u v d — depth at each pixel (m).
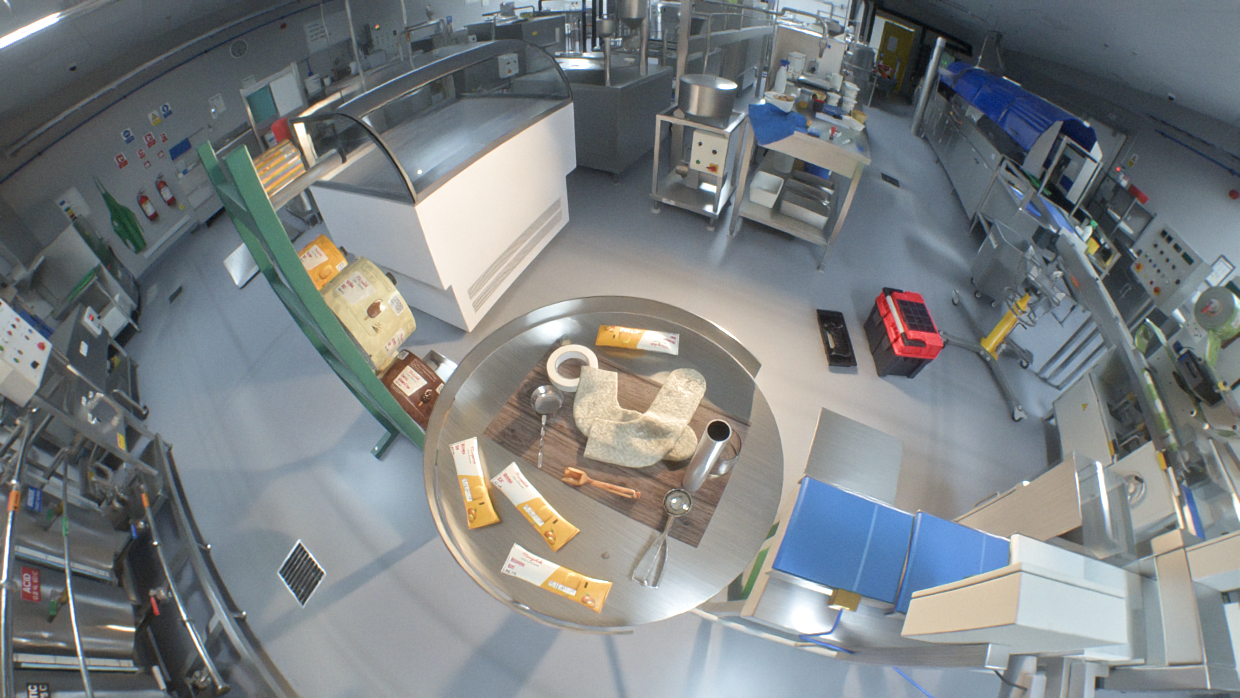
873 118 5.266
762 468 0.788
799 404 1.782
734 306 2.190
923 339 1.630
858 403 1.773
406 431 0.917
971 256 2.729
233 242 2.828
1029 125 2.009
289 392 1.719
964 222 3.159
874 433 0.887
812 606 0.648
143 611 0.545
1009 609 0.205
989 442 1.542
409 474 1.510
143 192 2.183
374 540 1.286
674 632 1.139
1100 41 1.185
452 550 0.624
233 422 1.531
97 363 1.011
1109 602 0.143
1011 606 0.205
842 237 2.696
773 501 0.738
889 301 1.807
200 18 1.822
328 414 1.660
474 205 1.612
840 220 2.100
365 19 4.231
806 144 1.938
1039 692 0.249
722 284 2.303
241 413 1.580
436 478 1.512
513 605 0.587
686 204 2.570
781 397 1.809
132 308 1.970
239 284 2.253
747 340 2.034
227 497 1.231
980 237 2.999
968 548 0.564
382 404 0.809
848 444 0.872
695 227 2.666
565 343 0.994
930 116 4.575
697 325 1.024
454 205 1.492
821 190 2.489
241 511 1.207
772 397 1.810
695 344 1.005
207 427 1.469
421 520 1.379
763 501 0.739
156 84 1.748
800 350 1.994
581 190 2.966
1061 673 0.261
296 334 2.001
